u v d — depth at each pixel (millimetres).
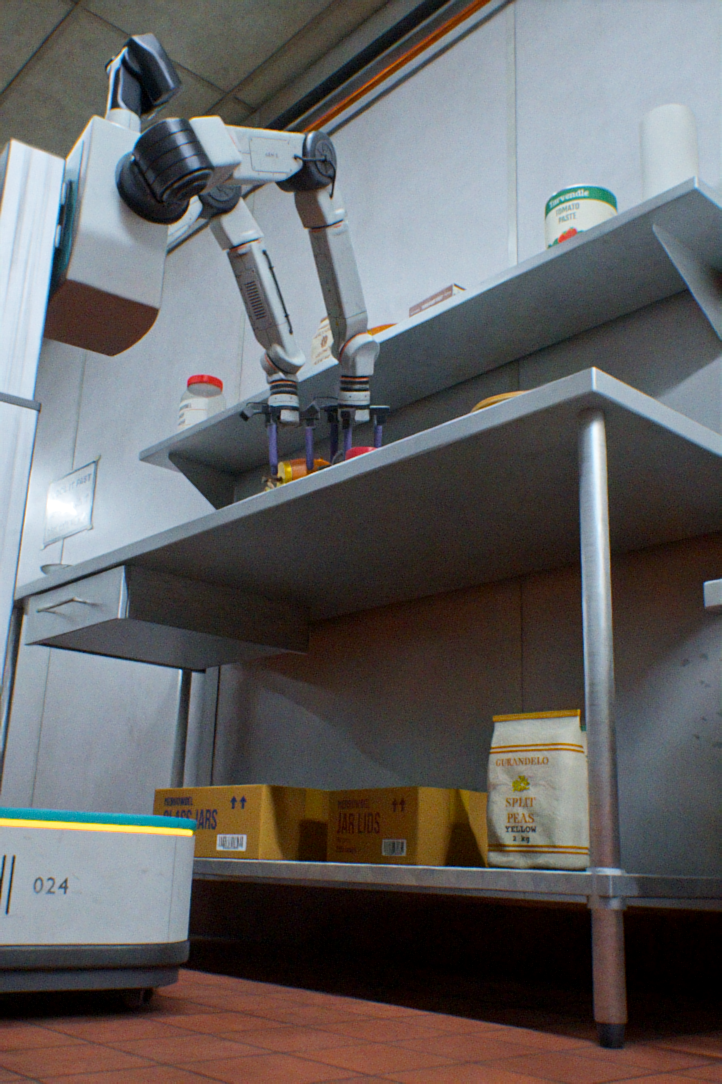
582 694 2263
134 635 2674
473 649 2529
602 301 2350
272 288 2324
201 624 2595
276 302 2329
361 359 2200
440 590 2624
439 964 2379
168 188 1720
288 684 3042
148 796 3473
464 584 2561
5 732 2903
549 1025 1498
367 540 2244
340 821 2077
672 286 2280
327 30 3567
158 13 3520
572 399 1541
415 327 2494
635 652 2186
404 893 2519
